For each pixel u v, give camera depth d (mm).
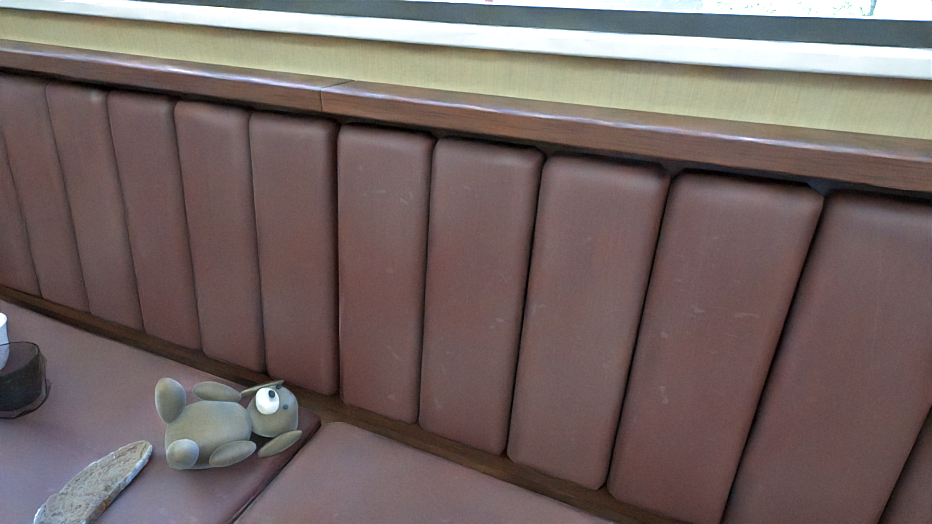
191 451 667
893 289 518
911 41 555
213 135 791
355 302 786
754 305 572
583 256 627
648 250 603
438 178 672
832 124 558
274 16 740
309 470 752
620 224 599
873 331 536
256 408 767
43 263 1062
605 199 598
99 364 942
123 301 1003
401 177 690
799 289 564
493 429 761
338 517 689
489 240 670
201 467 732
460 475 753
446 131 696
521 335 709
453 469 762
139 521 677
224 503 705
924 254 501
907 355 532
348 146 708
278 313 854
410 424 834
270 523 679
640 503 703
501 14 701
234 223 831
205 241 868
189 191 848
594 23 662
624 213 594
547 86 655
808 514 619
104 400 867
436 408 788
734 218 553
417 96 653
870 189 539
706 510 670
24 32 985
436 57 696
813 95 554
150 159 859
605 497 777
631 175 583
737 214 551
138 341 1101
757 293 567
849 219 516
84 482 713
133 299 999
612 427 693
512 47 629
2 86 943
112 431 814
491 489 734
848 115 550
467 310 714
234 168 797
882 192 536
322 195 754
